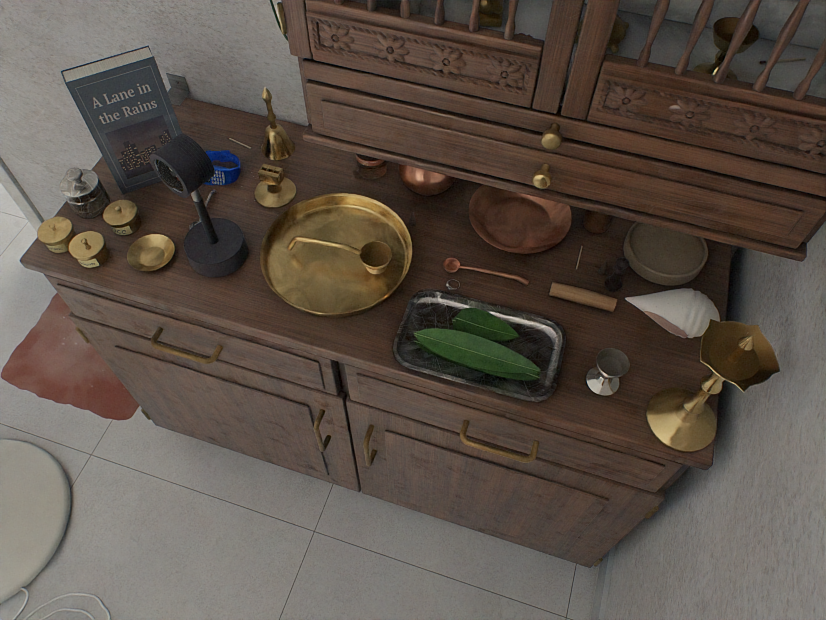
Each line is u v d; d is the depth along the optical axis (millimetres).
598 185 772
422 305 1043
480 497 1308
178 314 1067
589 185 776
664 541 1143
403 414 1109
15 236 2048
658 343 1013
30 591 1505
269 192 1154
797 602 656
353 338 1013
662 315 961
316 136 859
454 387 971
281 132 1186
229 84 1259
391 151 845
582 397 963
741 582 795
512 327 1024
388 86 756
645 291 1064
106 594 1504
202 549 1558
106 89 1002
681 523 1079
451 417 1048
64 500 1586
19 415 1733
